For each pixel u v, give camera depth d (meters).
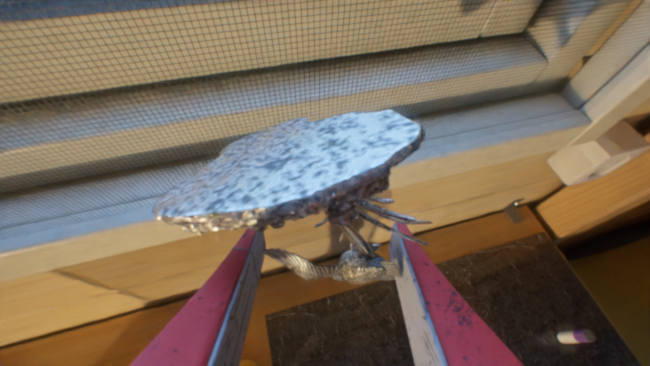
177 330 0.070
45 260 0.156
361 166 0.066
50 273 0.253
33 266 0.158
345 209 0.072
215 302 0.078
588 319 0.419
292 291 0.422
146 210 0.157
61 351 0.370
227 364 0.074
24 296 0.276
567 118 0.212
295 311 0.407
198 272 0.353
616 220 0.694
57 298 0.301
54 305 0.320
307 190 0.064
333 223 0.075
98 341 0.378
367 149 0.071
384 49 0.197
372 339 0.392
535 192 0.486
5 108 0.160
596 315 0.422
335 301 0.417
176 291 0.389
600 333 0.409
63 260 0.162
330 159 0.073
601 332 0.410
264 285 0.425
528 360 0.387
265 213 0.066
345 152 0.073
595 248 0.853
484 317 0.414
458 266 0.453
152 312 0.399
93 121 0.157
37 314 0.321
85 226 0.151
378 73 0.191
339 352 0.382
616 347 0.401
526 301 0.429
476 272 0.449
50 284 0.270
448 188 0.355
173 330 0.070
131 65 0.158
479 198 0.425
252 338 0.388
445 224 0.495
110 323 0.390
